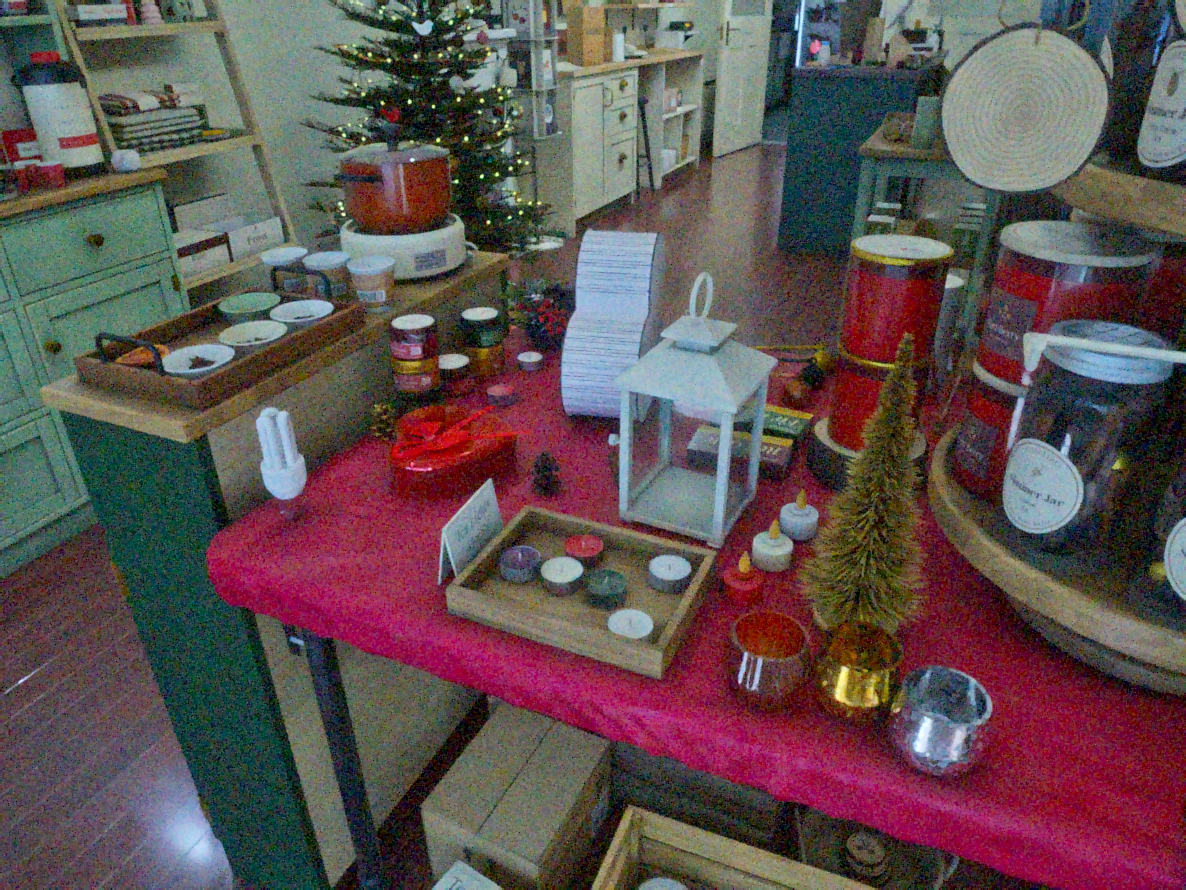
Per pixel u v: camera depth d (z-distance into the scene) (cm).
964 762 53.7
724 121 713.2
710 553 74.6
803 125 416.7
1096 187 51.6
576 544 77.8
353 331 101.3
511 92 405.6
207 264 253.9
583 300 102.1
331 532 83.8
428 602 73.7
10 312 186.5
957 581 74.7
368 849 108.4
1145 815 52.6
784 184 433.9
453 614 72.0
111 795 143.4
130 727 157.4
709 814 128.3
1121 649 54.0
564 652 67.5
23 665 172.8
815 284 393.6
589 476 92.7
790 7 1047.7
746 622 70.5
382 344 106.4
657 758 128.3
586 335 98.3
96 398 85.6
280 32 300.0
